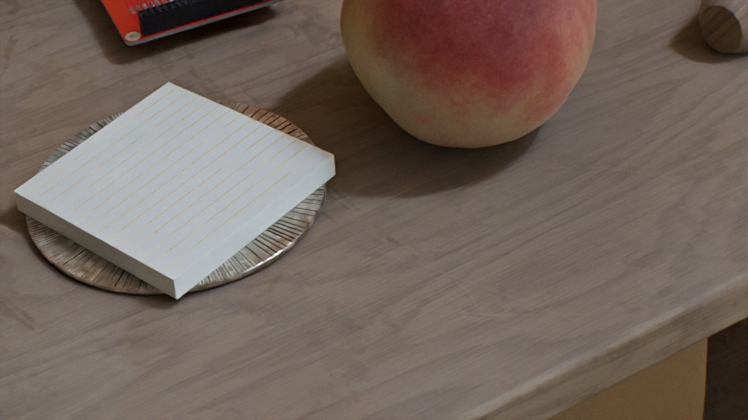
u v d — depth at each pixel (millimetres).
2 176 619
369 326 532
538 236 551
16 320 560
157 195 578
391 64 555
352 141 602
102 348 544
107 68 659
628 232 546
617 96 598
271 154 585
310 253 562
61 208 581
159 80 648
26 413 527
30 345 550
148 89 645
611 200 558
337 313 539
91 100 645
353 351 525
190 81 644
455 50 541
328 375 519
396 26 549
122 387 529
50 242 582
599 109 594
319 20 662
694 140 574
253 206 566
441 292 539
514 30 539
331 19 661
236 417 512
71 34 681
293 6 671
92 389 530
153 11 650
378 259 555
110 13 669
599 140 582
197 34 667
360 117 612
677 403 778
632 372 522
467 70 543
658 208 552
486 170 579
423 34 544
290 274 556
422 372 514
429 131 566
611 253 540
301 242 567
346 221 571
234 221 562
